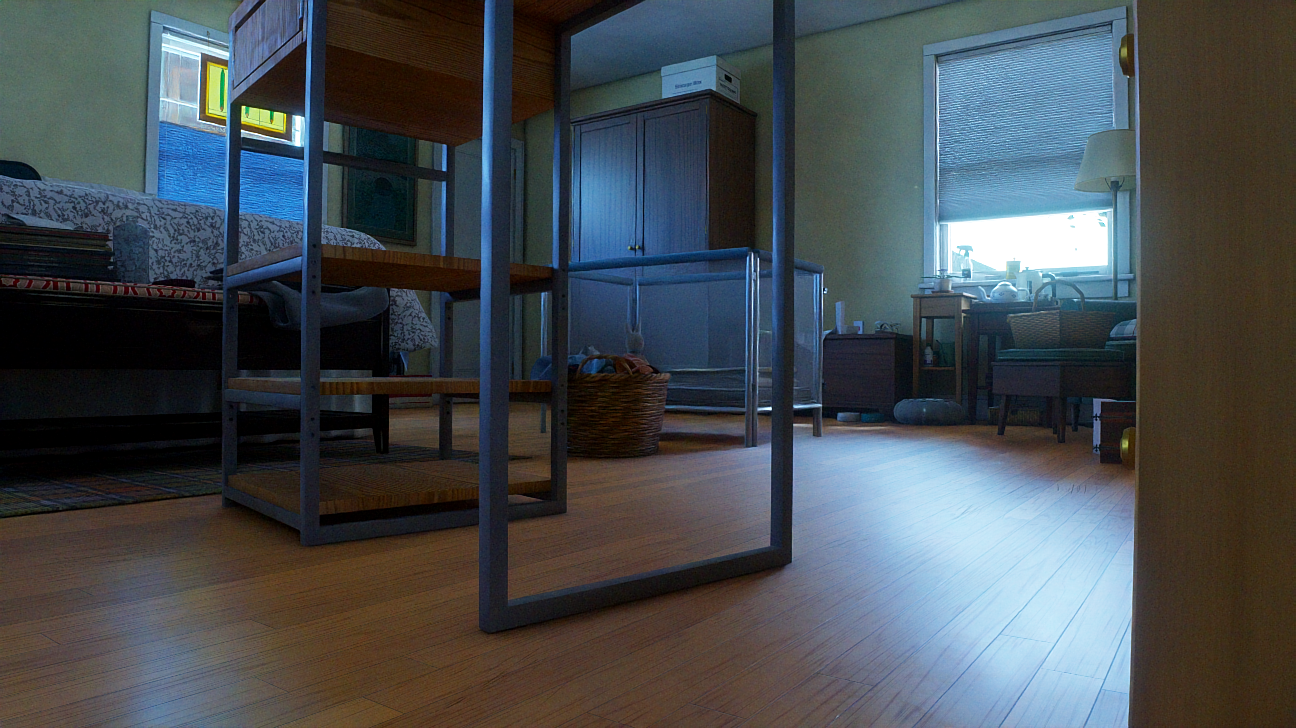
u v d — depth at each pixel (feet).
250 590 3.376
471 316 20.950
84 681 2.348
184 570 3.677
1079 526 4.921
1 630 2.768
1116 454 8.281
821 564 3.960
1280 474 1.207
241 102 5.302
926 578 3.693
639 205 17.663
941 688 2.403
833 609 3.213
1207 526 1.262
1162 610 1.296
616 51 18.663
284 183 16.826
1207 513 1.262
